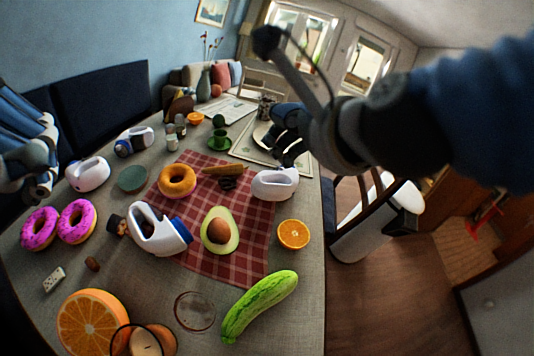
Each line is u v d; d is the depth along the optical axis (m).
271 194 0.347
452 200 0.955
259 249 0.264
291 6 2.191
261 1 2.083
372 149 0.097
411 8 1.132
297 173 0.418
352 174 0.157
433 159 0.064
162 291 0.120
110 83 0.508
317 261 0.269
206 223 0.236
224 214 0.267
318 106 0.138
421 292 0.617
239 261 0.229
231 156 0.476
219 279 0.185
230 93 1.944
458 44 1.076
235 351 0.082
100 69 0.403
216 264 0.207
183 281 0.153
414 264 0.883
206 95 0.719
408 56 2.281
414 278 0.752
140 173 0.273
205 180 0.364
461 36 0.888
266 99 0.757
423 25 1.322
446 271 0.754
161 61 1.023
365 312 0.547
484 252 0.873
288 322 0.146
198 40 1.429
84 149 0.423
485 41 0.595
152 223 0.183
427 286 0.655
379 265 0.890
